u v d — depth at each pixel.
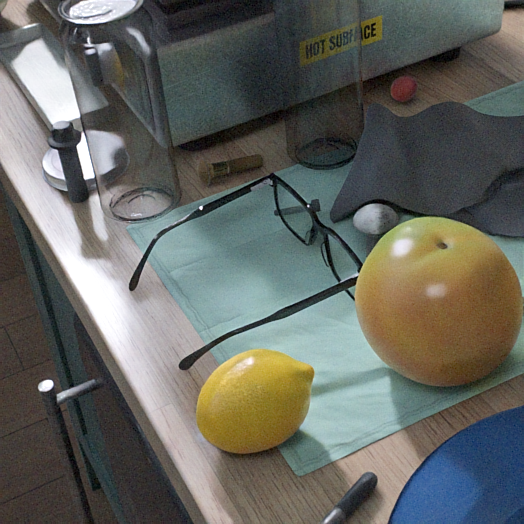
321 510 0.562
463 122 0.793
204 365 0.656
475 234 0.593
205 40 0.778
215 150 0.854
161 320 0.694
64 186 0.827
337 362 0.647
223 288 0.713
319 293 0.645
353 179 0.770
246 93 0.823
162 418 0.624
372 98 0.897
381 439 0.597
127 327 0.691
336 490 0.571
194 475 0.588
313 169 0.818
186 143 0.853
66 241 0.773
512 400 0.612
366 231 0.688
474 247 0.583
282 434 0.572
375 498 0.565
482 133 0.790
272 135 0.865
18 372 1.958
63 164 0.788
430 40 0.883
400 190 0.753
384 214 0.689
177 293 0.713
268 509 0.565
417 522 0.531
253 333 0.675
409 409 0.612
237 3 0.802
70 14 0.694
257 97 0.830
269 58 0.814
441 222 0.601
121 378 0.671
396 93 0.872
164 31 0.787
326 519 0.543
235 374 0.570
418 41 0.878
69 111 0.920
